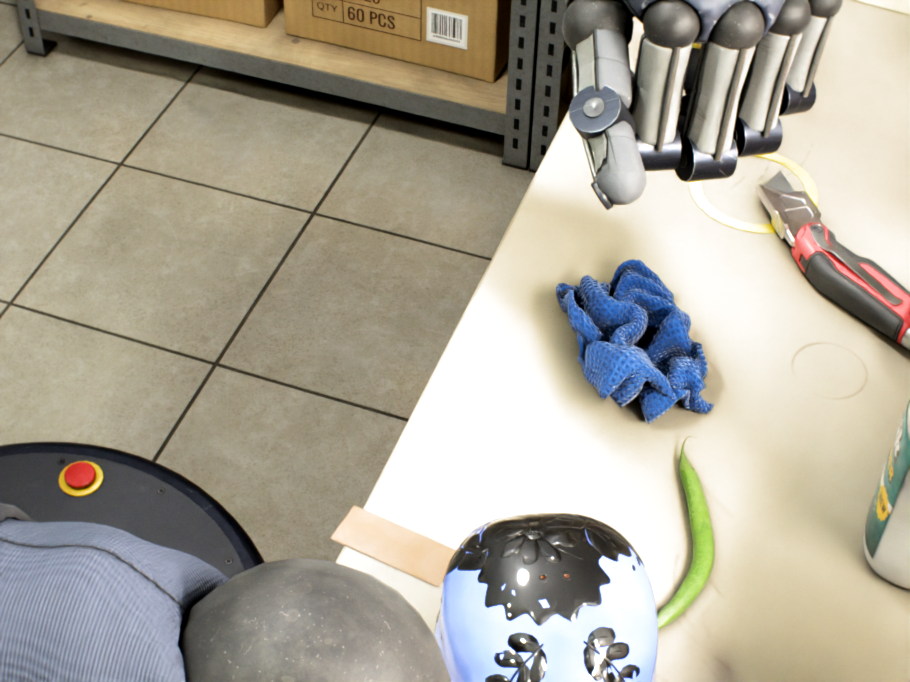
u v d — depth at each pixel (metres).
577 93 0.464
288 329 2.109
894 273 0.916
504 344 0.866
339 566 0.371
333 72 2.350
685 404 0.825
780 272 0.913
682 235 0.933
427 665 0.357
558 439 0.819
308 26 2.389
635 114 0.478
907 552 0.732
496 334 0.871
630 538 0.776
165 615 0.357
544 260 0.914
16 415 1.989
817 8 0.479
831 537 0.779
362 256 2.213
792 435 0.825
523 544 0.634
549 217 0.940
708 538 0.767
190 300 2.143
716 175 0.492
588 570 0.625
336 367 2.063
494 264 0.910
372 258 2.210
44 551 0.368
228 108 2.443
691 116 0.483
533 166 2.341
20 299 2.136
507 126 2.302
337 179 2.331
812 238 0.904
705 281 0.906
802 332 0.879
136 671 0.345
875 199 0.962
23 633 0.352
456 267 2.202
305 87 2.387
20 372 2.041
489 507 0.787
